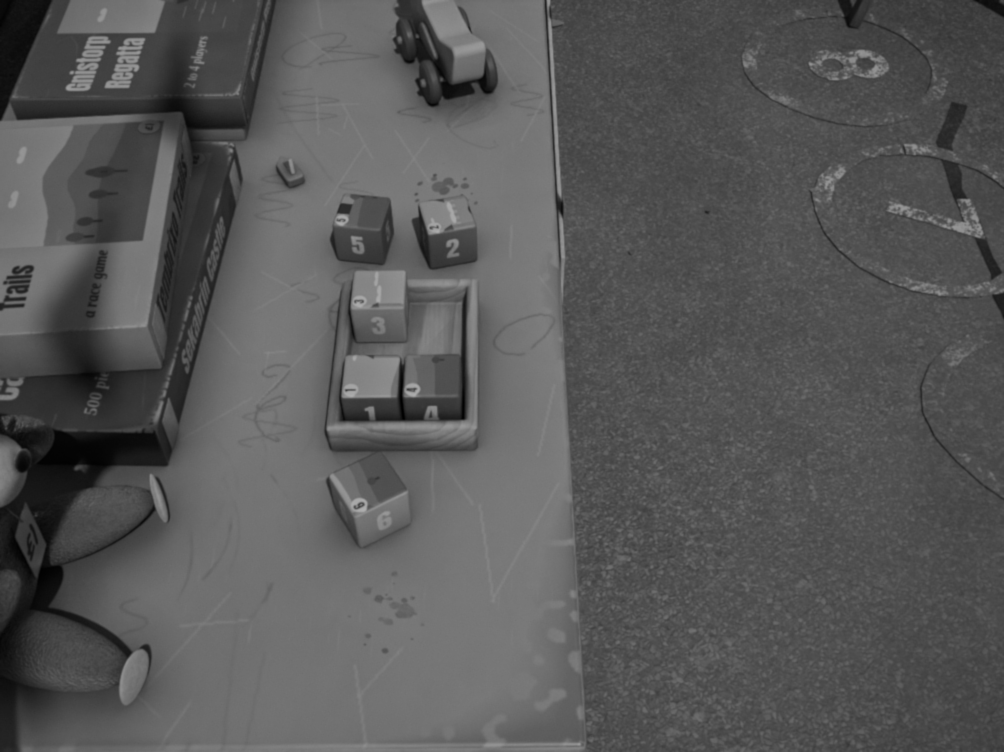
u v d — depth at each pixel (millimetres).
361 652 798
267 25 1242
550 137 1161
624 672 1391
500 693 778
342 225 1013
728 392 1669
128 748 757
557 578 835
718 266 1835
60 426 870
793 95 2120
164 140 1009
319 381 955
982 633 1421
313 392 948
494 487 886
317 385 953
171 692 780
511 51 1254
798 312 1770
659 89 2134
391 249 1056
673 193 1948
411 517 869
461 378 909
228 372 962
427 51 1215
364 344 971
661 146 2028
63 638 756
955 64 2178
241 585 833
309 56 1250
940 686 1377
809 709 1359
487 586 831
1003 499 1547
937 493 1554
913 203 1928
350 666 792
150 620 815
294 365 967
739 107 2098
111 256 916
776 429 1625
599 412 1647
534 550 850
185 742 758
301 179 1110
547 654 797
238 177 1099
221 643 803
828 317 1763
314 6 1312
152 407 881
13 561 758
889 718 1351
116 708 773
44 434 761
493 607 820
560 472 895
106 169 984
